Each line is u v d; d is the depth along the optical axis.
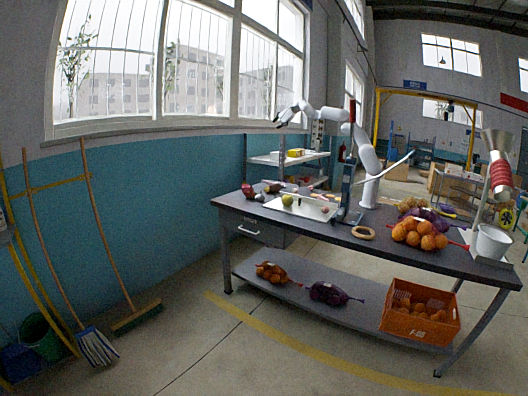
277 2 2.189
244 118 2.296
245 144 2.197
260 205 1.256
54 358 0.606
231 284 1.597
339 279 1.540
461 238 0.839
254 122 2.439
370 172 1.145
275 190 1.488
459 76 6.505
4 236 0.482
